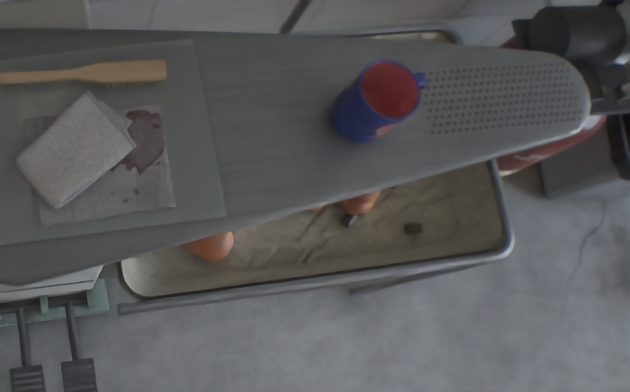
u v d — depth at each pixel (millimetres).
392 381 1805
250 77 964
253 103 958
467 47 977
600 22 1179
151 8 1385
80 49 971
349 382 1805
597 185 1675
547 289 1848
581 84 969
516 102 961
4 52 970
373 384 1803
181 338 1825
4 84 936
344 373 1809
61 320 1833
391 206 1320
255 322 1832
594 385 1799
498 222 1222
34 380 1659
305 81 964
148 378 1807
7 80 929
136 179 932
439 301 1842
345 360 1815
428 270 1204
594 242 1872
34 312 1797
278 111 956
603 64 1308
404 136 950
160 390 1802
